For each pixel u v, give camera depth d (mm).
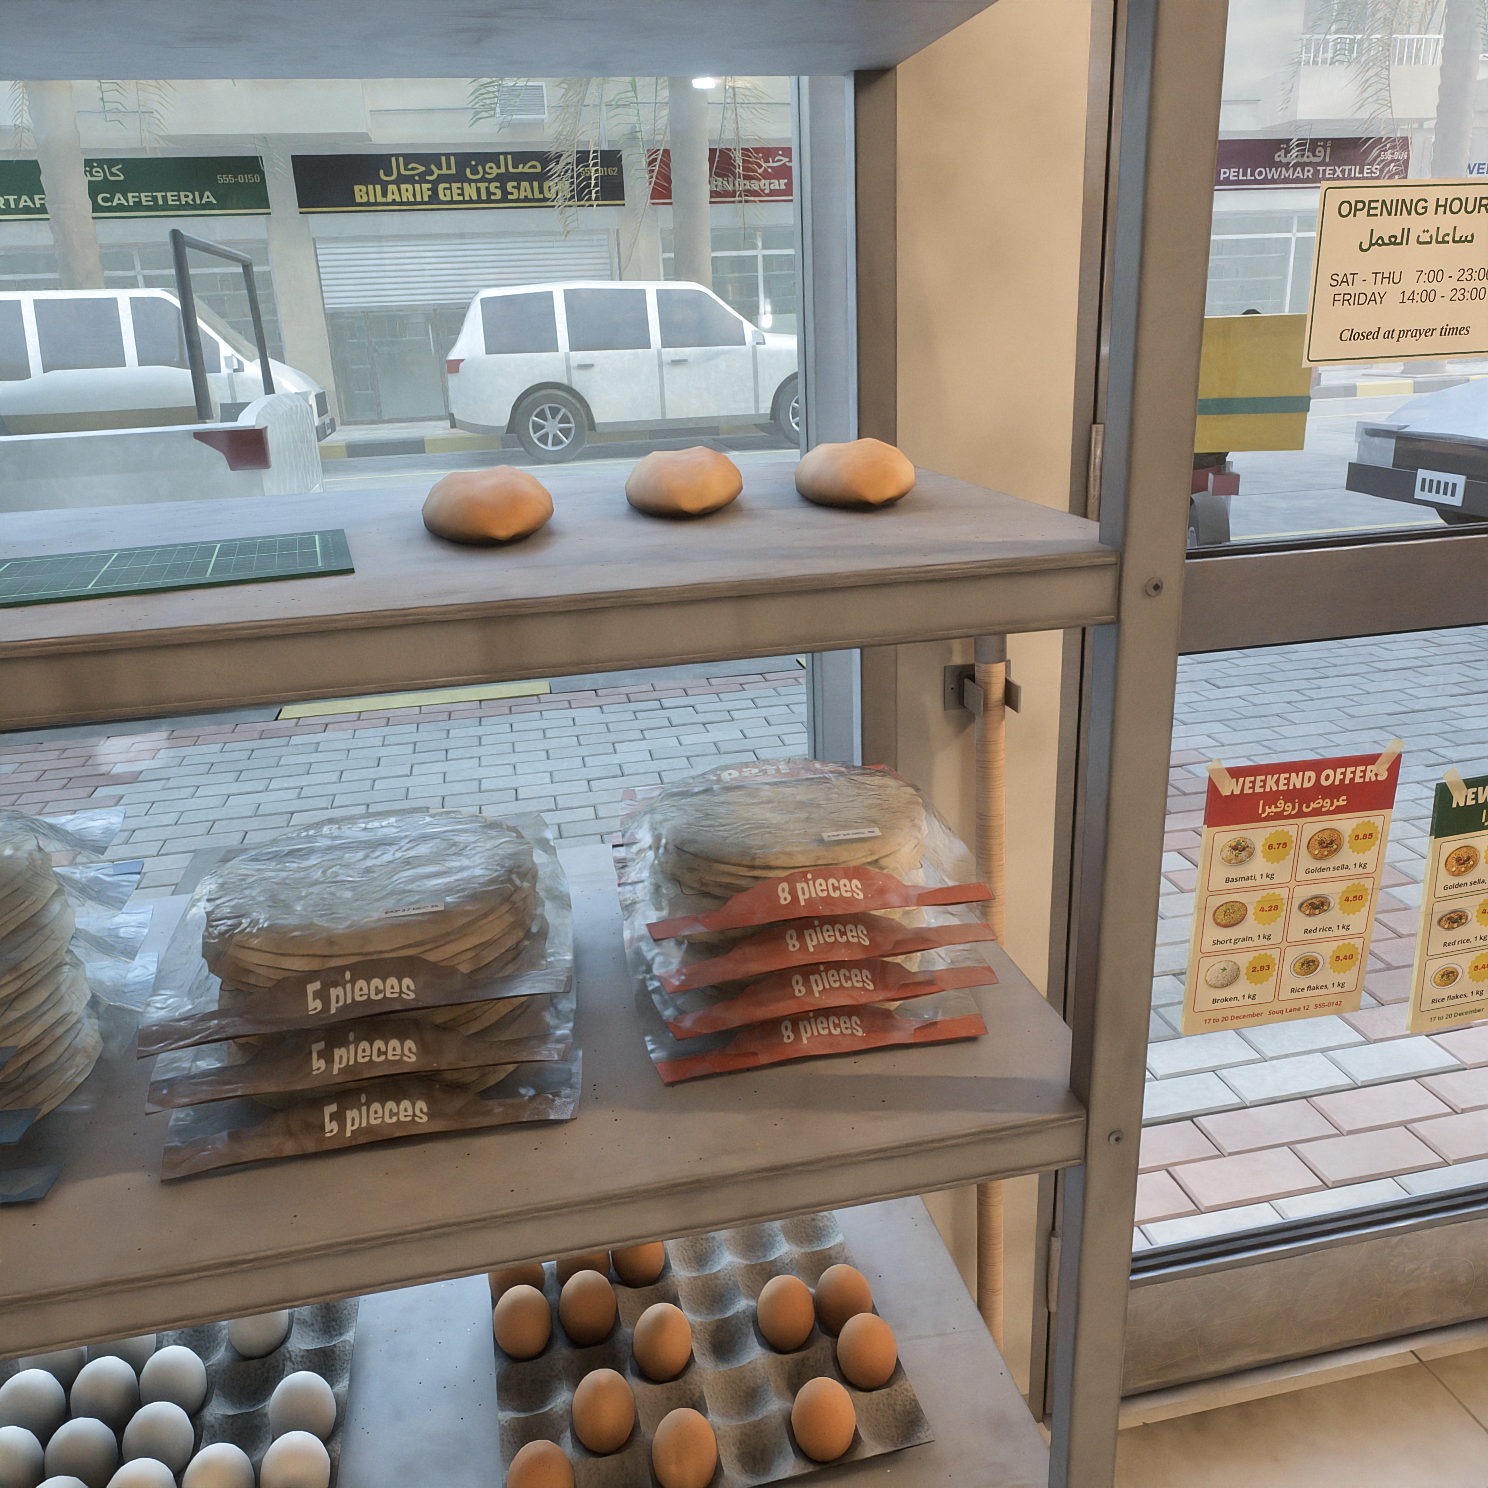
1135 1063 640
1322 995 1301
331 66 760
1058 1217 1298
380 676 498
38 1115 674
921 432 967
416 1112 650
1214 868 1220
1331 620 1135
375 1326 955
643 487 697
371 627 489
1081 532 594
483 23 670
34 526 767
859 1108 657
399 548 632
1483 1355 1451
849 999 690
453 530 623
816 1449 798
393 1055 636
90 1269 565
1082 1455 725
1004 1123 640
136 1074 715
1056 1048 702
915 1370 894
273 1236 581
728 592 514
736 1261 973
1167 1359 1399
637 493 701
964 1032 711
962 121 899
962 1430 844
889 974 708
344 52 724
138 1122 671
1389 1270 1429
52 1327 560
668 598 510
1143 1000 628
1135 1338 1378
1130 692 569
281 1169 628
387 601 507
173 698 484
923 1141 631
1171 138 493
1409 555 1131
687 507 670
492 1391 892
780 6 661
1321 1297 1420
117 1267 566
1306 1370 1441
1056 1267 1304
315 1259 578
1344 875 1256
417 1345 935
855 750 1024
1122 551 547
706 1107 663
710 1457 786
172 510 813
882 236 881
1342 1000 1309
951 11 688
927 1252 1005
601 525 678
